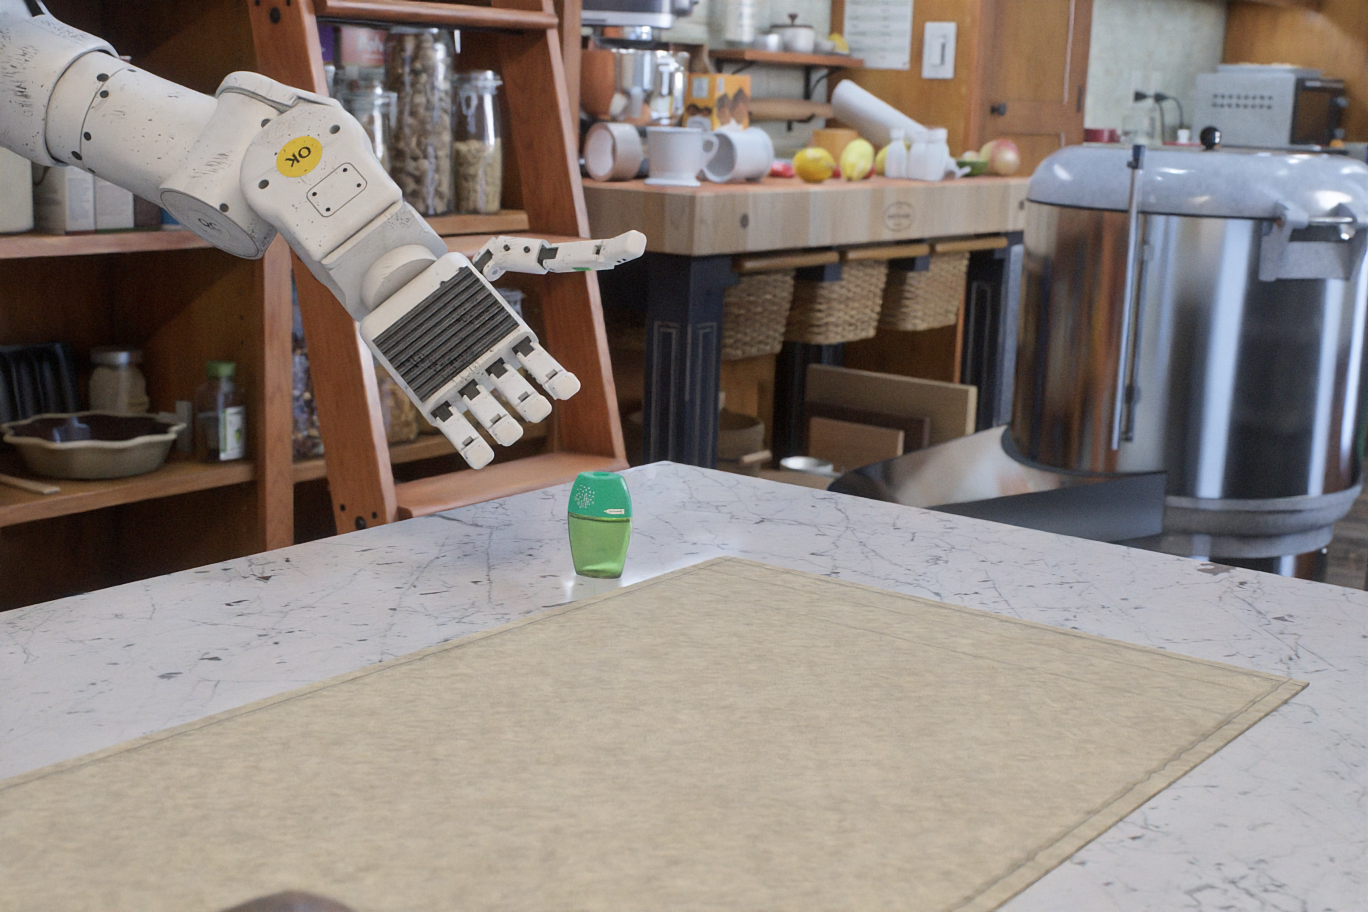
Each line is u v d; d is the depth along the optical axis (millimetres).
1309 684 869
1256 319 2370
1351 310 2421
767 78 3891
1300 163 2380
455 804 681
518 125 2266
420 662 847
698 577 1013
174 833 646
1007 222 3607
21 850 627
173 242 2310
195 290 2522
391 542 1074
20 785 684
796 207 3002
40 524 2611
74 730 749
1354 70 5652
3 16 1182
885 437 3773
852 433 3821
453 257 1084
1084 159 2476
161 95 1155
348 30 2838
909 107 3959
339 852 635
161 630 888
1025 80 4056
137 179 1154
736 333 3107
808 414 3922
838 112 3646
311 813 668
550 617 926
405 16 2009
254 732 749
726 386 3940
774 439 4122
